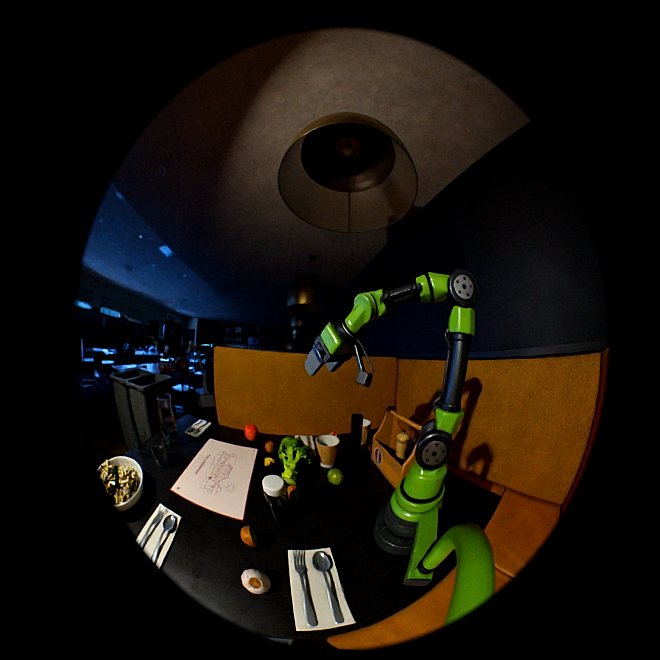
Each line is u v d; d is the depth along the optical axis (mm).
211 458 353
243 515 192
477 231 656
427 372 1166
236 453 468
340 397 1372
